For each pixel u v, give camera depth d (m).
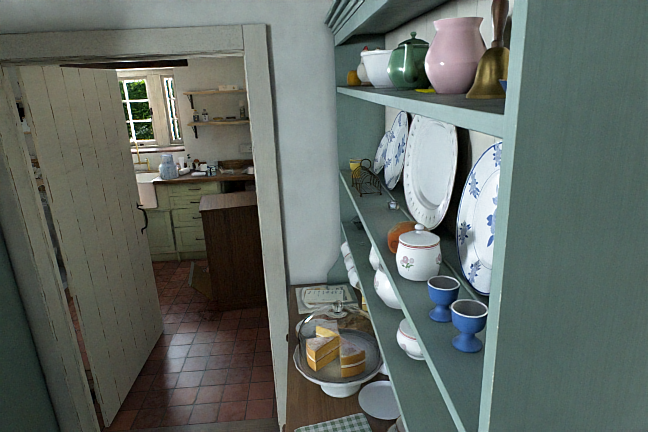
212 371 2.879
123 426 2.446
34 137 1.929
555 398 0.395
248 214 3.427
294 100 1.786
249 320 3.474
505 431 0.403
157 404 2.603
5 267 1.873
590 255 0.352
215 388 2.717
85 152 2.343
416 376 0.912
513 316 0.365
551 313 0.367
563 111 0.314
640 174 0.333
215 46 1.690
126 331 2.722
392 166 1.539
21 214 1.856
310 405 1.278
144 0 1.638
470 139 0.912
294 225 1.953
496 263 0.361
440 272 0.855
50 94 2.051
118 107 2.789
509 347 0.374
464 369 0.573
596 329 0.375
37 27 1.641
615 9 0.295
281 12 1.681
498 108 0.394
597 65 0.306
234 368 2.902
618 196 0.338
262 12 1.677
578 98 0.312
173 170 4.410
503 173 0.339
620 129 0.321
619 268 0.357
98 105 2.521
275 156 1.838
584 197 0.336
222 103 4.777
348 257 1.726
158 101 4.966
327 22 1.659
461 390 0.535
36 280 1.937
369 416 1.227
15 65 1.760
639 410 0.406
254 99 1.761
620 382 0.394
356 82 1.604
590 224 0.343
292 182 1.891
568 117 0.316
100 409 2.584
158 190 4.440
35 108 1.931
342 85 1.741
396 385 0.888
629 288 0.364
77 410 2.187
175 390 2.716
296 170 1.876
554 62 0.303
